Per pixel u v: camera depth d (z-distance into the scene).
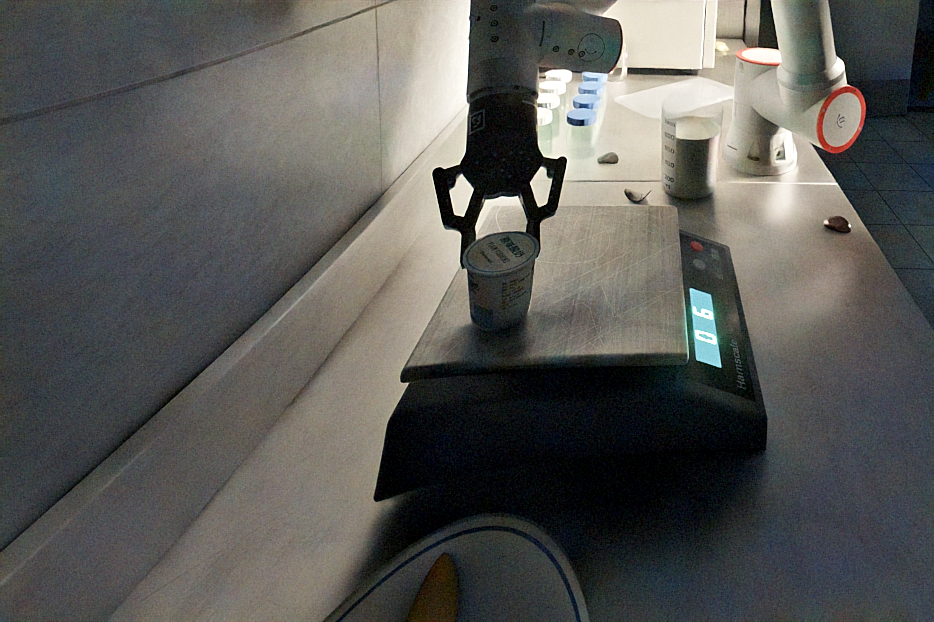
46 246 0.405
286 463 0.553
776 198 0.982
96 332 0.443
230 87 0.488
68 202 0.407
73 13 0.392
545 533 0.463
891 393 0.610
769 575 0.471
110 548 0.484
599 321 0.543
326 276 0.608
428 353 0.505
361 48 0.682
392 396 0.589
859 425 0.573
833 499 0.514
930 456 0.558
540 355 0.502
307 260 0.610
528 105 0.631
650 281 0.602
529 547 0.459
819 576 0.475
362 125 0.693
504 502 0.503
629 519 0.491
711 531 0.487
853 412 0.585
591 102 1.154
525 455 0.506
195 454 0.514
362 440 0.557
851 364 0.639
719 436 0.519
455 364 0.495
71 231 0.412
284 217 0.567
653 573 0.467
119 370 0.464
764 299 0.731
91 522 0.464
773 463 0.532
